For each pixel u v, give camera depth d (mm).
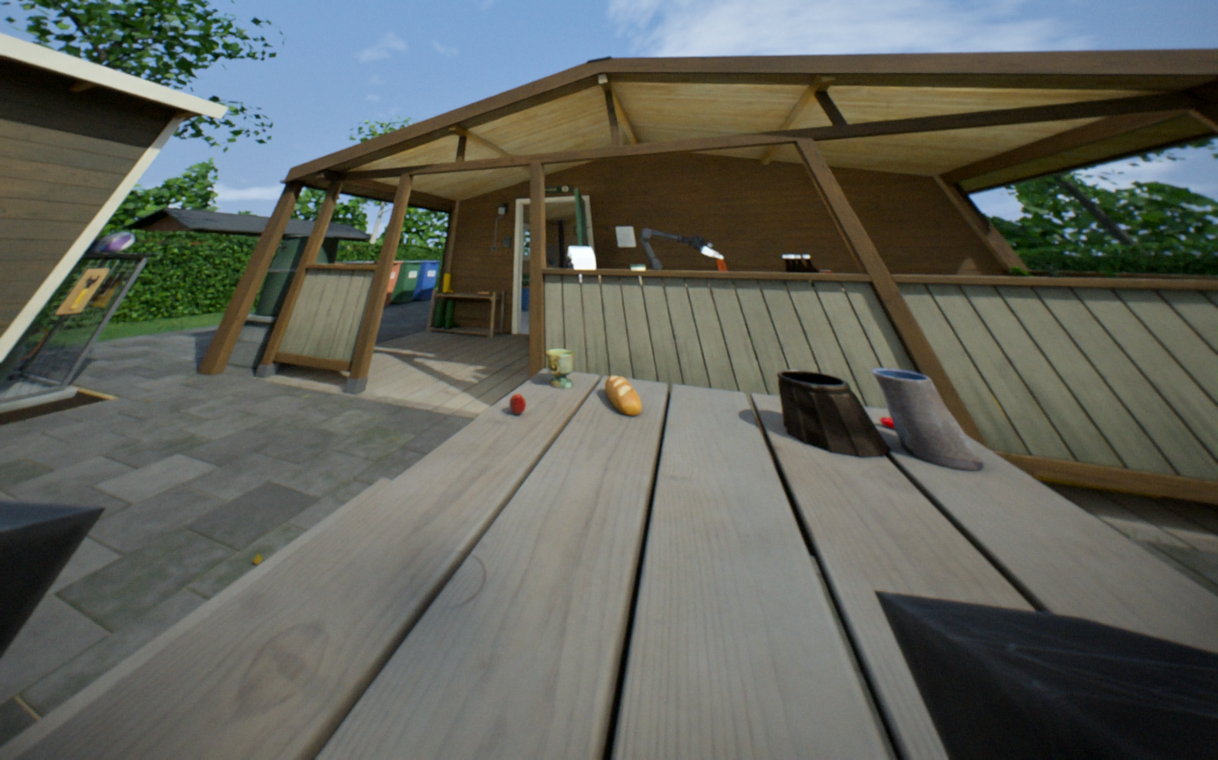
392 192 4313
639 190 4691
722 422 580
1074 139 2338
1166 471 1249
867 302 1762
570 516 366
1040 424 1391
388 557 315
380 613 266
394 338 3935
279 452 1638
